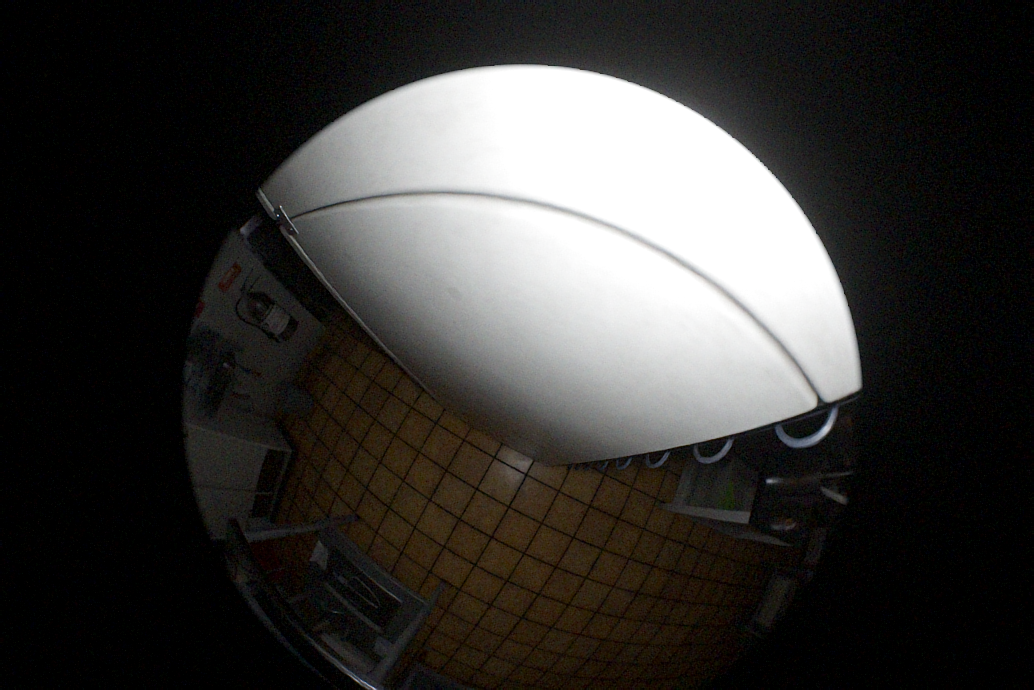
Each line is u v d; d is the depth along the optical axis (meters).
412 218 0.087
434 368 0.390
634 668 0.670
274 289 0.718
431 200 0.074
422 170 0.056
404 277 0.149
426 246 0.106
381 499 1.055
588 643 0.792
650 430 0.179
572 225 0.065
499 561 0.983
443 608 0.867
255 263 0.490
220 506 0.391
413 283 0.152
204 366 0.373
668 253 0.060
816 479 0.254
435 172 0.057
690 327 0.074
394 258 0.129
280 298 0.795
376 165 0.053
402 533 1.003
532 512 1.073
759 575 0.807
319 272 0.223
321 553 0.665
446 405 0.894
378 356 1.337
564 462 0.641
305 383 1.266
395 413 1.217
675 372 0.103
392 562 0.939
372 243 0.118
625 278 0.074
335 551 0.692
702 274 0.058
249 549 0.235
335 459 1.107
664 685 0.533
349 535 0.963
